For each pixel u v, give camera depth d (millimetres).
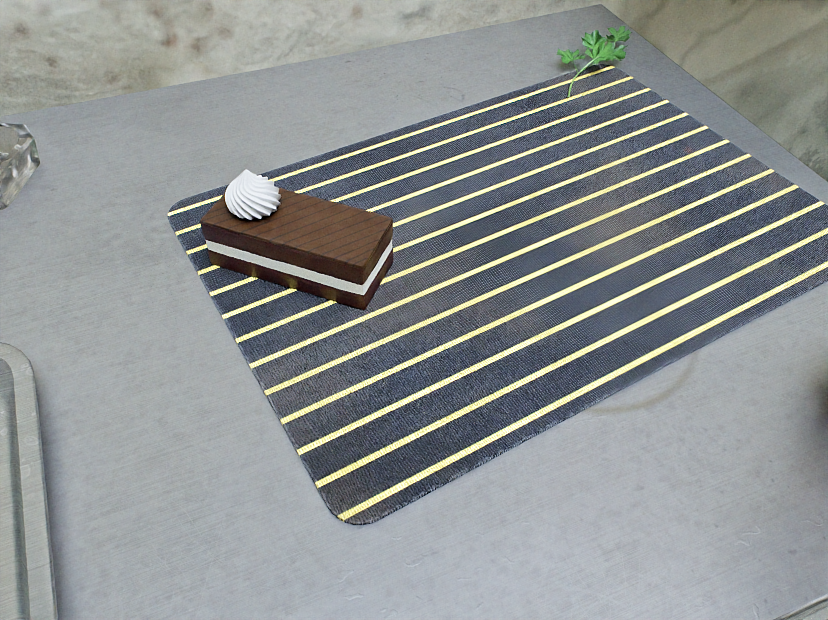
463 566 374
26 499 376
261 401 442
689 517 394
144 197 572
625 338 475
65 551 378
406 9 744
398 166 597
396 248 531
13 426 421
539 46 740
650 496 402
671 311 491
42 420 432
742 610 361
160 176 590
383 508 392
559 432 429
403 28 757
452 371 455
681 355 465
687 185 583
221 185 583
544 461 416
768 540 386
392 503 394
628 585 369
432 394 443
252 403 441
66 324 483
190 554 377
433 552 379
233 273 511
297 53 732
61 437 424
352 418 430
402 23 753
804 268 520
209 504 396
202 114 651
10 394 435
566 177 589
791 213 561
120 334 477
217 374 456
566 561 377
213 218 488
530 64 716
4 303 495
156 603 361
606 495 402
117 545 381
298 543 382
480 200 569
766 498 402
